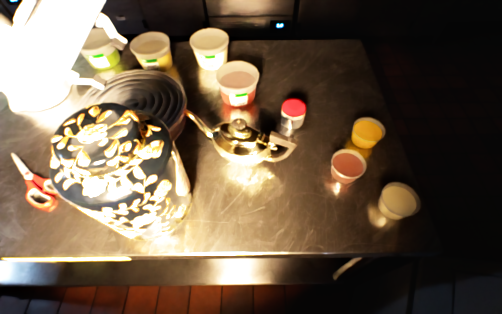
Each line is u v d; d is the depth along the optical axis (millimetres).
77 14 339
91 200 377
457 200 1558
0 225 568
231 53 890
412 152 1750
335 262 1108
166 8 2088
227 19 2146
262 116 732
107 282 1076
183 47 911
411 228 554
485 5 2274
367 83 800
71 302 1287
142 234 510
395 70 2207
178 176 476
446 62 2258
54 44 331
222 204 589
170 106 659
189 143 683
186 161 653
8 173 640
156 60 789
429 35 2477
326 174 628
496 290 602
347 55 876
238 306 1270
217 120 725
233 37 2496
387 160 647
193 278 1081
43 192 599
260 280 1074
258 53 888
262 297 1290
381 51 2352
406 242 538
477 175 1653
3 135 705
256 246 537
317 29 2198
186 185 536
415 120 1903
